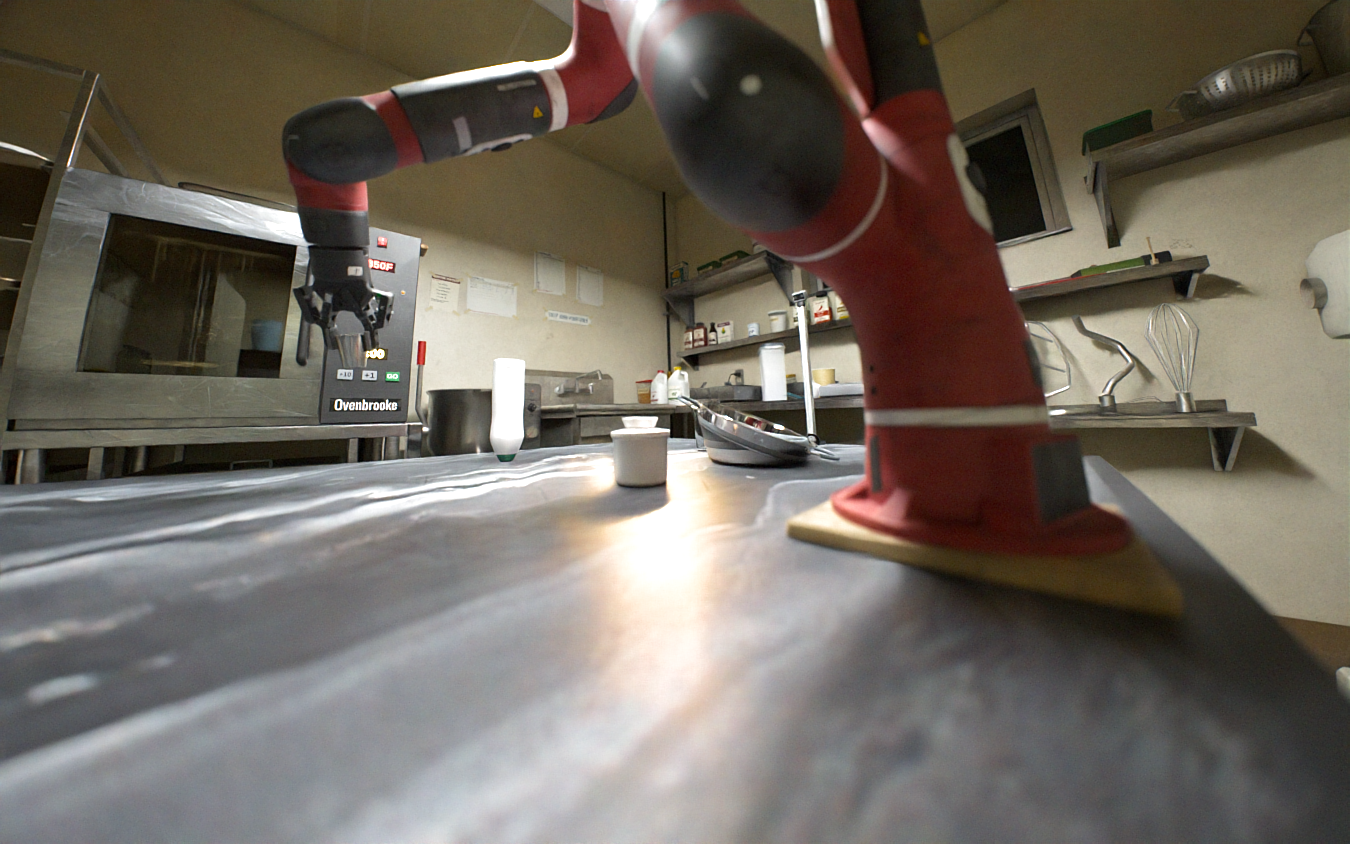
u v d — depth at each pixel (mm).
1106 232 1264
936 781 96
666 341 2973
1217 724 97
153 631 172
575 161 2601
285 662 154
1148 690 116
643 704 133
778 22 1704
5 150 690
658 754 112
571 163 2576
